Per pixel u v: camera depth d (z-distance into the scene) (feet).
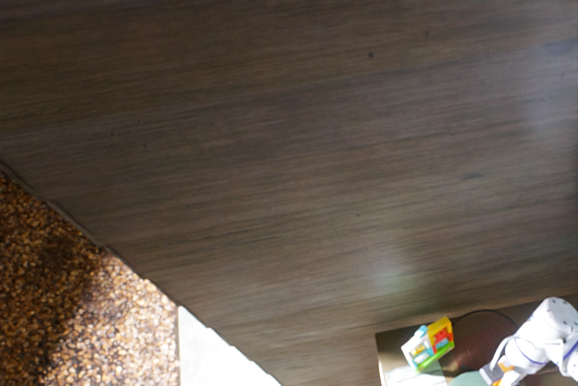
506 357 3.809
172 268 3.228
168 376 7.035
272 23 1.955
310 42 2.051
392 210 3.177
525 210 3.506
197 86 2.115
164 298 7.424
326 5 1.938
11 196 7.990
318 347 4.858
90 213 2.660
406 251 3.640
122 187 2.555
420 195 3.109
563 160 3.062
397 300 4.332
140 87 2.068
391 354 4.639
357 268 3.700
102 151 2.321
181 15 1.862
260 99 2.256
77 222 2.692
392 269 3.852
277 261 3.430
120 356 7.125
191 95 2.145
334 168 2.738
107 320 7.311
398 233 3.436
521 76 2.437
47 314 7.343
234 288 3.601
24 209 7.910
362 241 3.431
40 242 7.732
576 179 3.286
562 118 2.763
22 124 2.102
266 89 2.220
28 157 2.270
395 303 4.370
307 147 2.544
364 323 4.625
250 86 2.165
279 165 2.641
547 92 2.554
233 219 2.919
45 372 7.060
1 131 2.110
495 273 4.275
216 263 3.275
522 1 2.085
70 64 1.933
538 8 2.126
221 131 2.359
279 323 4.259
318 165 2.696
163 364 7.097
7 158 2.253
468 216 3.391
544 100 2.595
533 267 4.319
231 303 3.804
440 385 4.541
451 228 3.511
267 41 2.011
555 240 3.970
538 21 2.177
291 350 4.796
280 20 1.951
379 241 3.471
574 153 3.028
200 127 2.318
